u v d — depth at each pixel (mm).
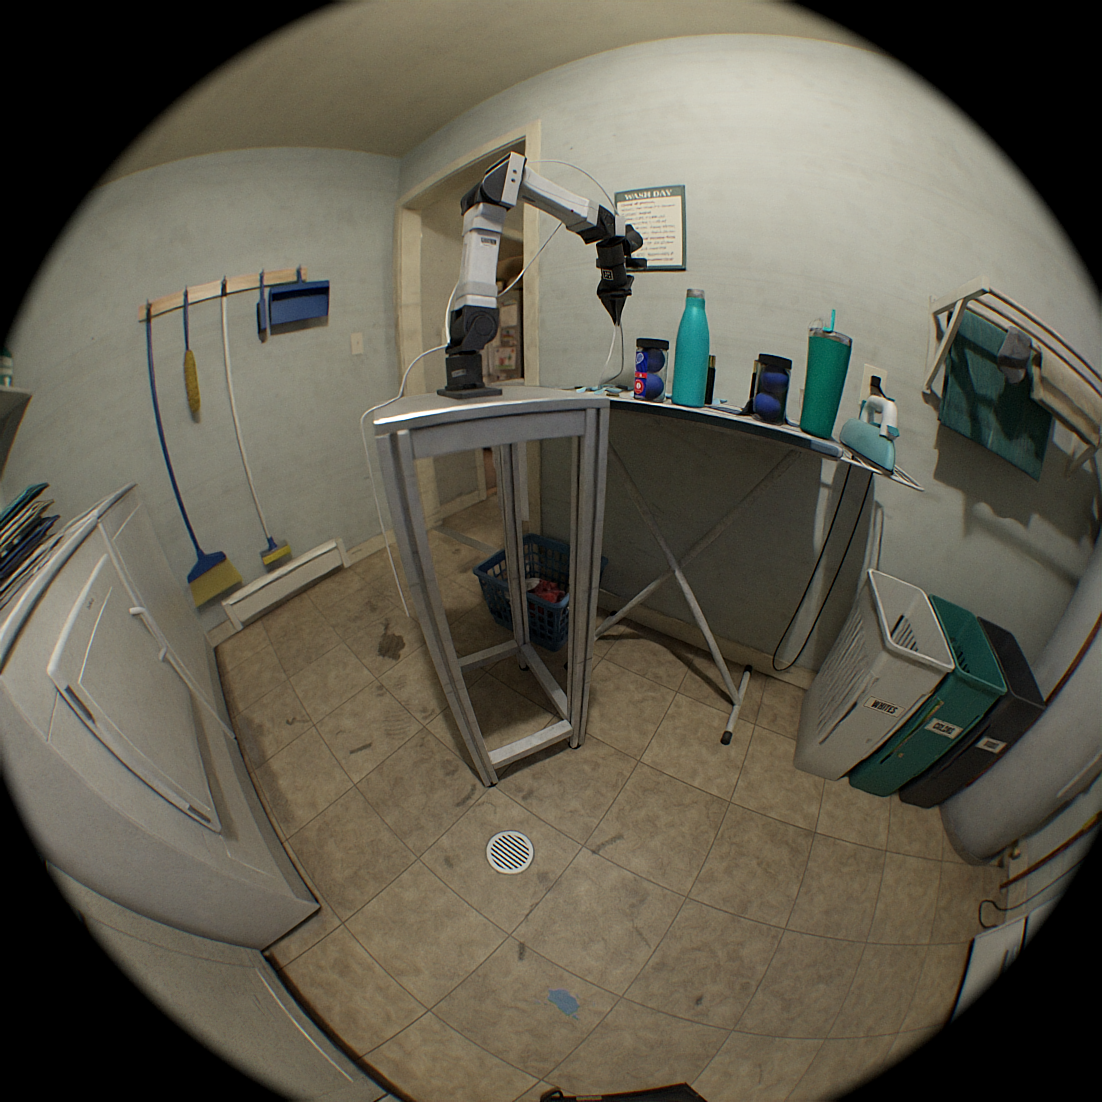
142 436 597
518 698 1094
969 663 479
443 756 891
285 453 1264
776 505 899
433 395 582
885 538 711
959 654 543
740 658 1183
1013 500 361
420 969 352
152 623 405
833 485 765
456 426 372
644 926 482
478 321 444
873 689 557
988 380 283
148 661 354
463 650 1273
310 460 1393
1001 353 202
